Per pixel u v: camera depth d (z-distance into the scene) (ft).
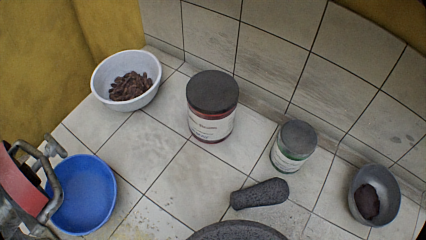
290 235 1.382
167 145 1.736
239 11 1.502
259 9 1.407
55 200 0.847
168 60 2.226
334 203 1.489
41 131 3.224
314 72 1.489
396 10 0.912
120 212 1.450
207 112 1.441
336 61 1.333
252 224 1.061
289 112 1.884
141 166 1.639
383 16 0.988
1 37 1.999
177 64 2.197
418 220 1.326
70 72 3.299
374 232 1.338
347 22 1.123
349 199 1.381
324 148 1.732
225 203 1.507
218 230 1.045
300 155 1.383
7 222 0.735
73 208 1.415
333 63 1.356
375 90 1.277
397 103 1.217
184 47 2.075
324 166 1.649
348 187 1.549
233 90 1.518
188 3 1.691
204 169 1.638
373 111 1.381
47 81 2.978
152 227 1.407
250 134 1.797
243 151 1.718
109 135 1.770
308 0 1.179
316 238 1.360
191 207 1.489
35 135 3.135
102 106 1.922
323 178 1.597
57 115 3.414
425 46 0.903
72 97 3.554
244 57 1.765
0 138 2.510
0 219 0.707
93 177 1.533
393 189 1.367
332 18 1.165
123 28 2.479
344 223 1.402
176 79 2.093
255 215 1.462
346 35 1.179
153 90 1.738
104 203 1.458
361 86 1.329
